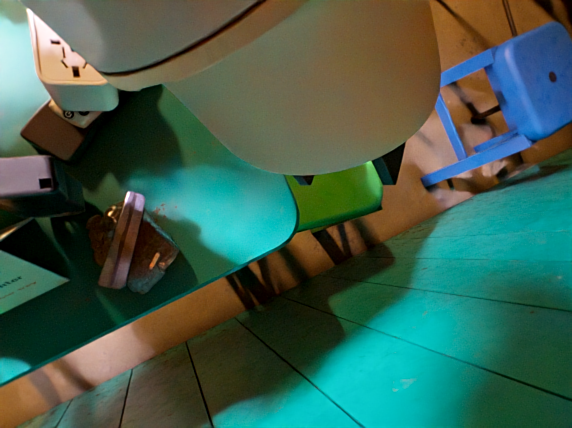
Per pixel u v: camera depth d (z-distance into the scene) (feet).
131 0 0.165
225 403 1.890
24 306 1.021
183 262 1.183
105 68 0.217
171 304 3.370
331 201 2.384
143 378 2.799
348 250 4.078
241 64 0.233
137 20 0.173
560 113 3.283
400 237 4.082
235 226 1.252
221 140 0.354
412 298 2.271
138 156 1.156
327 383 1.691
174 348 3.277
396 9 0.223
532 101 3.149
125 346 3.209
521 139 3.308
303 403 1.607
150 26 0.175
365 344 1.920
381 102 0.267
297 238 3.868
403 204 4.394
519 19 5.384
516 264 2.158
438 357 1.547
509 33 5.285
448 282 2.295
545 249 2.206
